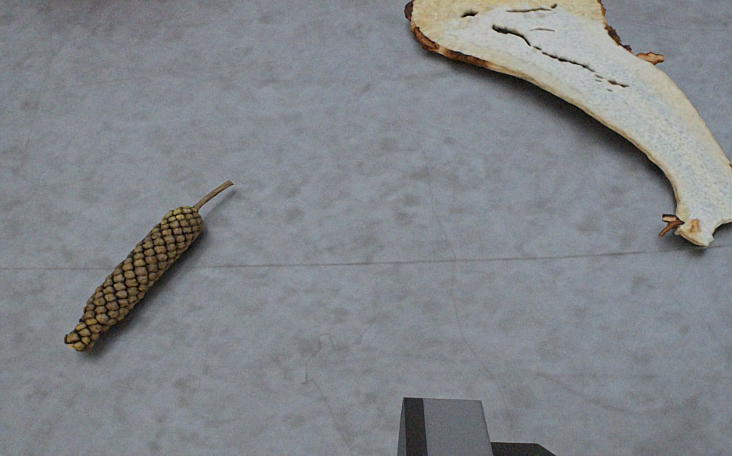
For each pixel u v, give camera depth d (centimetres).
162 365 20.3
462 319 20.2
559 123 21.7
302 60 22.9
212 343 20.4
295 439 19.5
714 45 22.2
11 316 21.0
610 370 19.5
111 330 20.7
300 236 21.2
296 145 22.0
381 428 19.5
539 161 21.4
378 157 21.8
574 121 21.7
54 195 22.0
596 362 19.6
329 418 19.6
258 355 20.2
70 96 23.0
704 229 20.1
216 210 21.6
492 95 22.1
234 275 21.0
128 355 20.4
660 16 22.6
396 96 22.3
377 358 20.0
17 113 23.0
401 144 21.8
